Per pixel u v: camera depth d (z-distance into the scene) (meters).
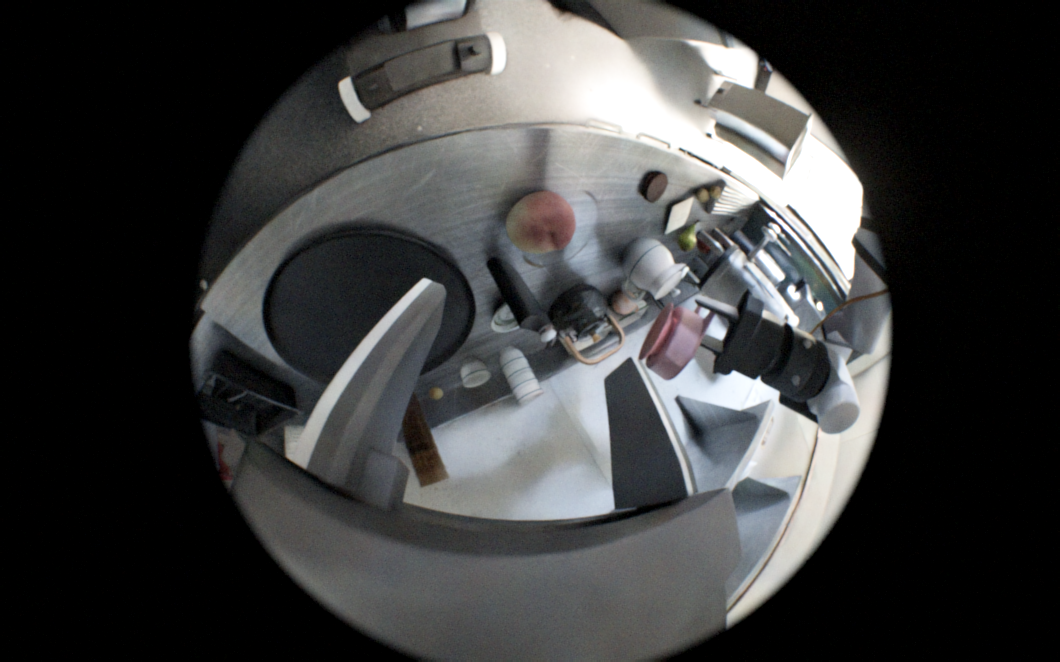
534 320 0.246
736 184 0.388
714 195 0.355
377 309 0.235
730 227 0.610
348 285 0.181
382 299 0.229
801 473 0.363
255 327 0.105
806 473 0.349
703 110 0.738
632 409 0.072
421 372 0.403
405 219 0.174
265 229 0.066
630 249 0.418
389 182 0.132
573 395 0.629
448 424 0.551
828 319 0.094
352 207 0.126
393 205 0.153
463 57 0.247
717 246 0.499
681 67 0.413
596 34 0.281
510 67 0.410
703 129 0.923
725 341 0.215
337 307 0.189
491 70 0.349
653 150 0.223
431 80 0.290
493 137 0.147
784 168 0.491
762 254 0.559
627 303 0.568
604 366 0.687
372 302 0.222
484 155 0.160
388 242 0.178
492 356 0.550
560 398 0.619
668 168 0.266
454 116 0.535
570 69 0.471
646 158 0.235
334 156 0.373
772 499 0.230
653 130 0.903
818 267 0.381
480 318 0.390
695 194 0.362
